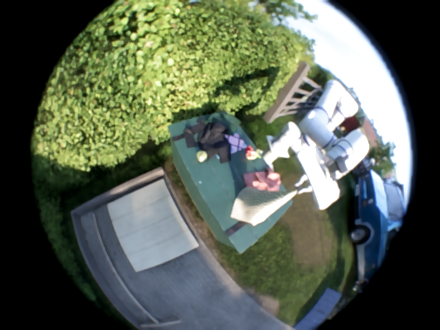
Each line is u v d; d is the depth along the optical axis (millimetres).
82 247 337
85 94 324
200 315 444
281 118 2309
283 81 1249
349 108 412
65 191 518
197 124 793
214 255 875
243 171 712
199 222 1003
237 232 531
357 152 196
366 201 1054
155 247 748
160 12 195
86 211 610
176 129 733
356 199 1403
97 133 537
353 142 208
